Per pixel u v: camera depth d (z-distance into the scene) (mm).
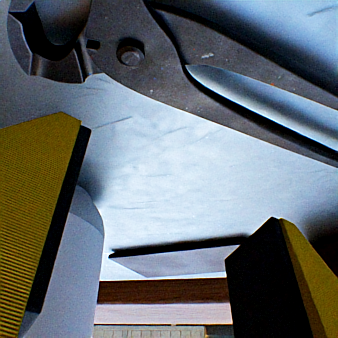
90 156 195
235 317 70
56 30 125
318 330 55
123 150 188
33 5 114
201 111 141
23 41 111
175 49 116
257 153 186
